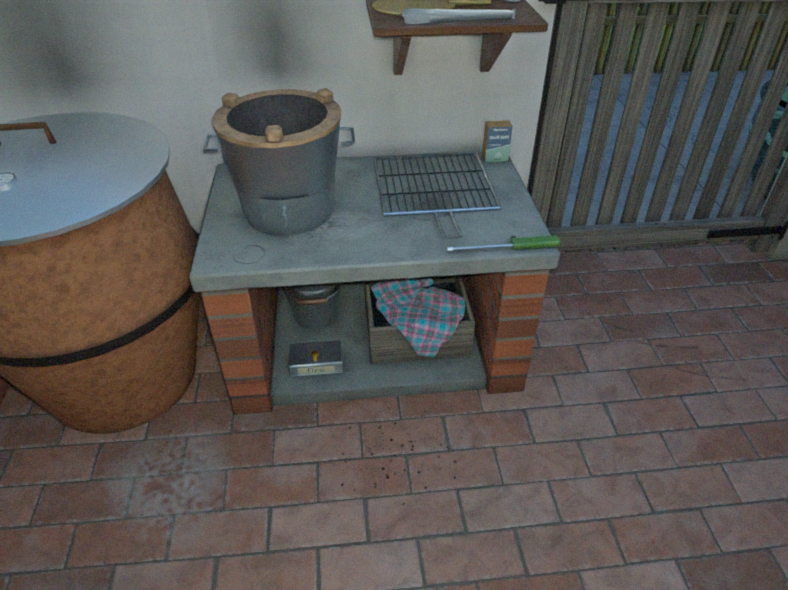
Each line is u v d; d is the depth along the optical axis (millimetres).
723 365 1857
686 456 1608
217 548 1418
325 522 1468
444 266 1414
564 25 1626
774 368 1845
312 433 1668
